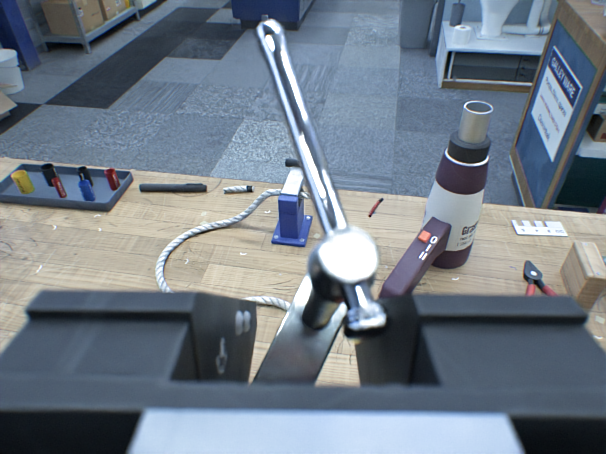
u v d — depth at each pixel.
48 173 0.904
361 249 0.072
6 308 0.687
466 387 0.053
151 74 3.637
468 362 0.062
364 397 0.052
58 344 0.064
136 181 0.939
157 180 0.941
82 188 0.858
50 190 0.915
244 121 2.997
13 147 2.795
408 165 2.558
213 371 0.086
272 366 0.138
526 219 0.823
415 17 3.802
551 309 0.068
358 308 0.071
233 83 3.471
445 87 3.332
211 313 0.083
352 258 0.071
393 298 0.088
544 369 0.060
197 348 0.073
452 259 0.717
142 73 3.656
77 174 0.954
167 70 3.695
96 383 0.054
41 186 0.927
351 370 0.596
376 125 2.921
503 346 0.064
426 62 3.720
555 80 1.864
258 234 0.806
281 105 0.083
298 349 0.140
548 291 0.679
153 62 3.835
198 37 4.305
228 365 0.102
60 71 3.722
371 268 0.071
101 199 0.889
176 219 0.842
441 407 0.051
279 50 0.085
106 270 0.745
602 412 0.050
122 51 4.053
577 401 0.052
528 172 2.085
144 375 0.059
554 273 0.721
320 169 0.078
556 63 1.873
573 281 0.668
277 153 2.683
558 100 1.808
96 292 0.072
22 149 2.774
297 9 4.263
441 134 2.817
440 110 3.064
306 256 0.761
